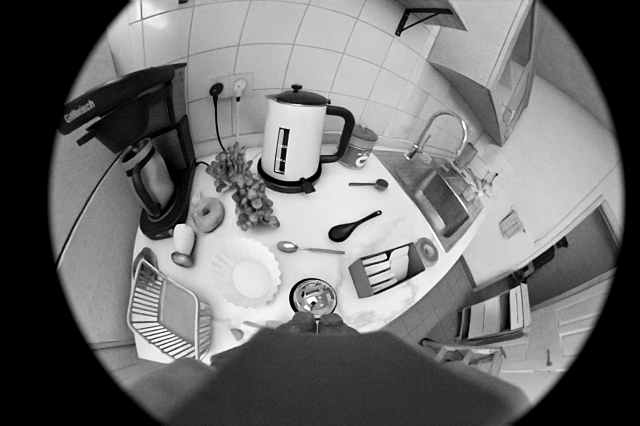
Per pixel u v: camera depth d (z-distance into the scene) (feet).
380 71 1.287
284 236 1.001
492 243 3.630
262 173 1.229
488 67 0.494
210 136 1.141
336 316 0.315
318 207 1.234
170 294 0.390
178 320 0.311
